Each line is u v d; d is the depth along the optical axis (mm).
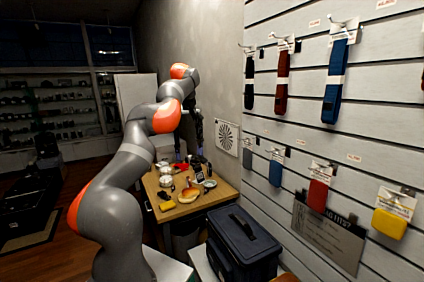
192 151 1957
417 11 439
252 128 1014
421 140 462
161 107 825
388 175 531
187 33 1589
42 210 2235
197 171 1520
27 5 2774
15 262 1792
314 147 715
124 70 3959
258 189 1056
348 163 618
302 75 709
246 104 900
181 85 999
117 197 613
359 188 602
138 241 653
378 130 534
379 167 546
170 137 1940
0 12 2989
